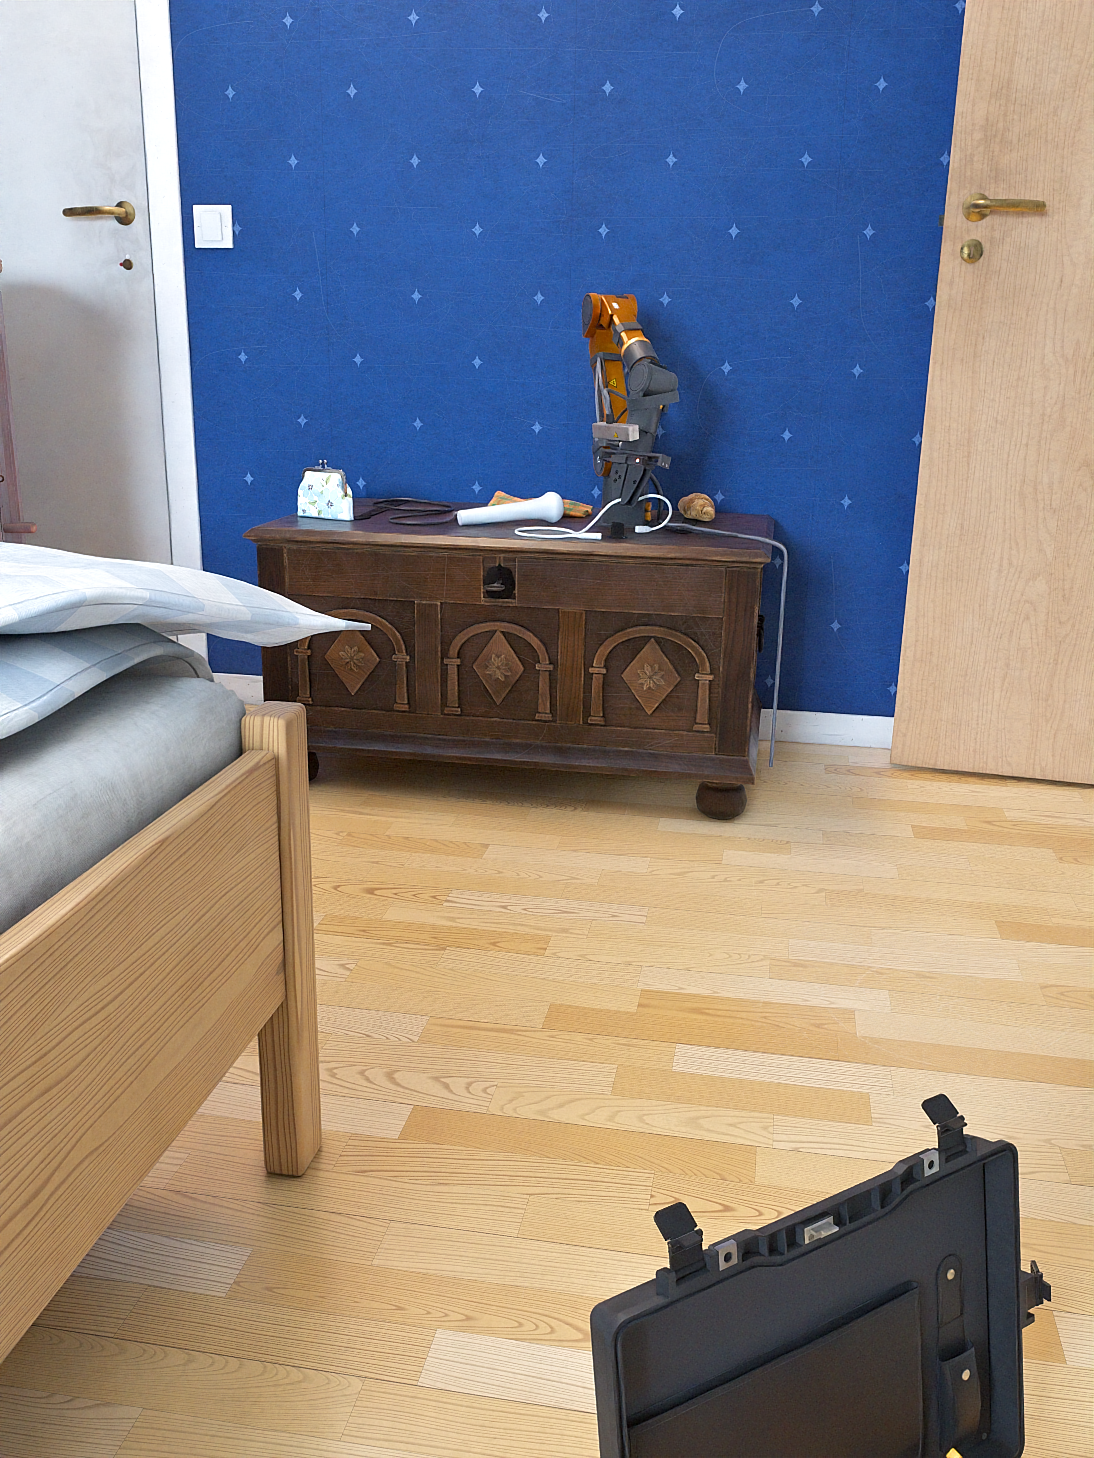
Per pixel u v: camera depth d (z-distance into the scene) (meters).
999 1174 0.921
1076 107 2.270
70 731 1.027
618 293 2.663
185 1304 1.165
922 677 2.616
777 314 2.620
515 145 2.617
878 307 2.582
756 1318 0.819
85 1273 1.201
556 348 2.716
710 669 2.295
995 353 2.414
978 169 2.339
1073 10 2.232
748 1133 1.434
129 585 1.042
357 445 2.851
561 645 2.327
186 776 1.111
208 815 1.066
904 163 2.501
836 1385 0.851
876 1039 1.634
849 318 2.598
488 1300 1.177
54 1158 0.862
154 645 1.159
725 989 1.753
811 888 2.085
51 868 0.908
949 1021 1.681
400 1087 1.509
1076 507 2.448
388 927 1.918
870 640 2.772
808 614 2.780
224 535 2.965
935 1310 0.912
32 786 0.920
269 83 2.667
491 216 2.664
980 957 1.860
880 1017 1.688
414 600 2.354
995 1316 0.943
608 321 2.399
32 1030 0.824
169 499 2.964
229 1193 1.317
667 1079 1.536
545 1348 1.122
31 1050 0.825
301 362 2.820
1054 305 2.365
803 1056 1.592
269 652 2.433
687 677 2.307
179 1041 1.041
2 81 2.765
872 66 2.464
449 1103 1.479
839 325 2.605
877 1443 0.878
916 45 2.441
